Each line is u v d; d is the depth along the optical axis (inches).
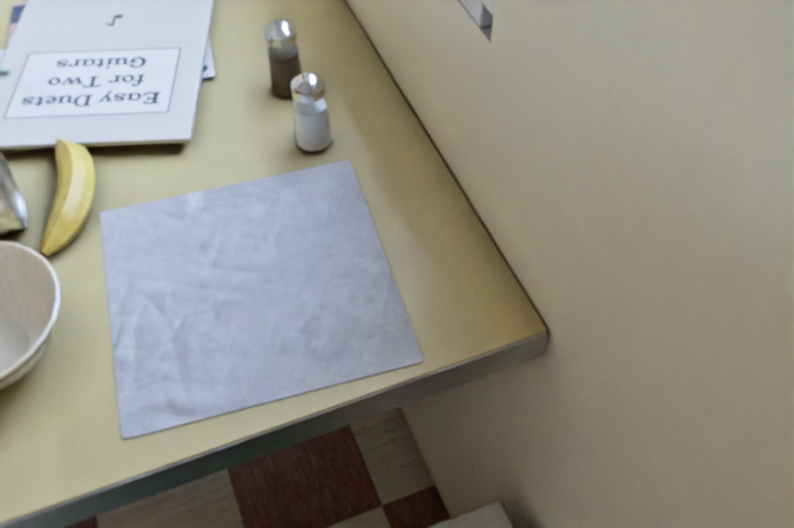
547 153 24.49
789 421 17.38
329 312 28.81
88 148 34.06
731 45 15.63
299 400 26.70
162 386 26.99
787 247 15.83
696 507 22.33
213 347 27.93
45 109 34.53
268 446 26.76
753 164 16.04
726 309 18.31
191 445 25.72
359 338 28.13
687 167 18.11
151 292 29.38
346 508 55.03
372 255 30.41
